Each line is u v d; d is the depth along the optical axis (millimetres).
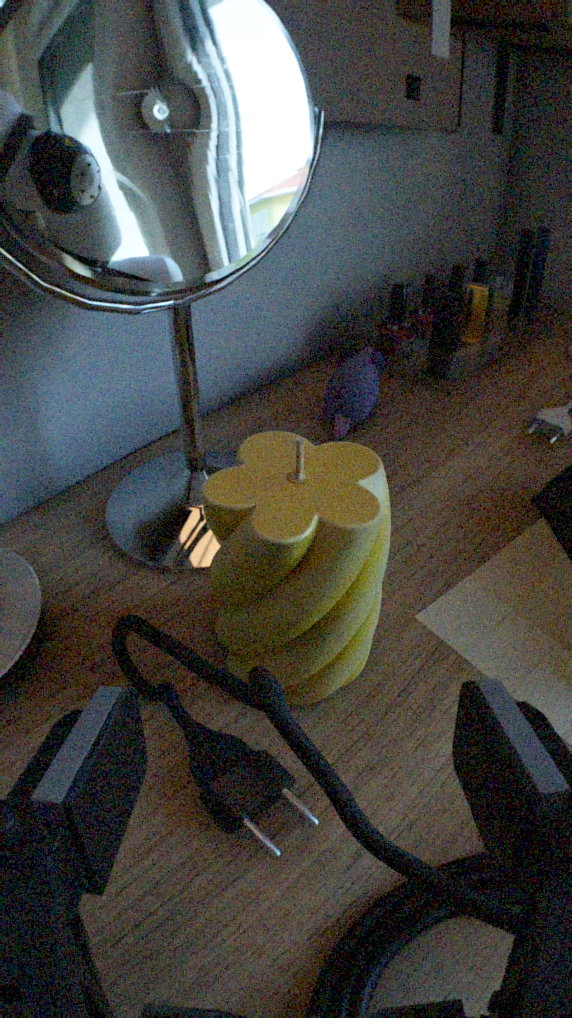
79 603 276
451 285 527
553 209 601
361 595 196
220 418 418
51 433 329
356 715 227
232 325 403
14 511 332
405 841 183
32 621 240
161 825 188
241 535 176
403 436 397
